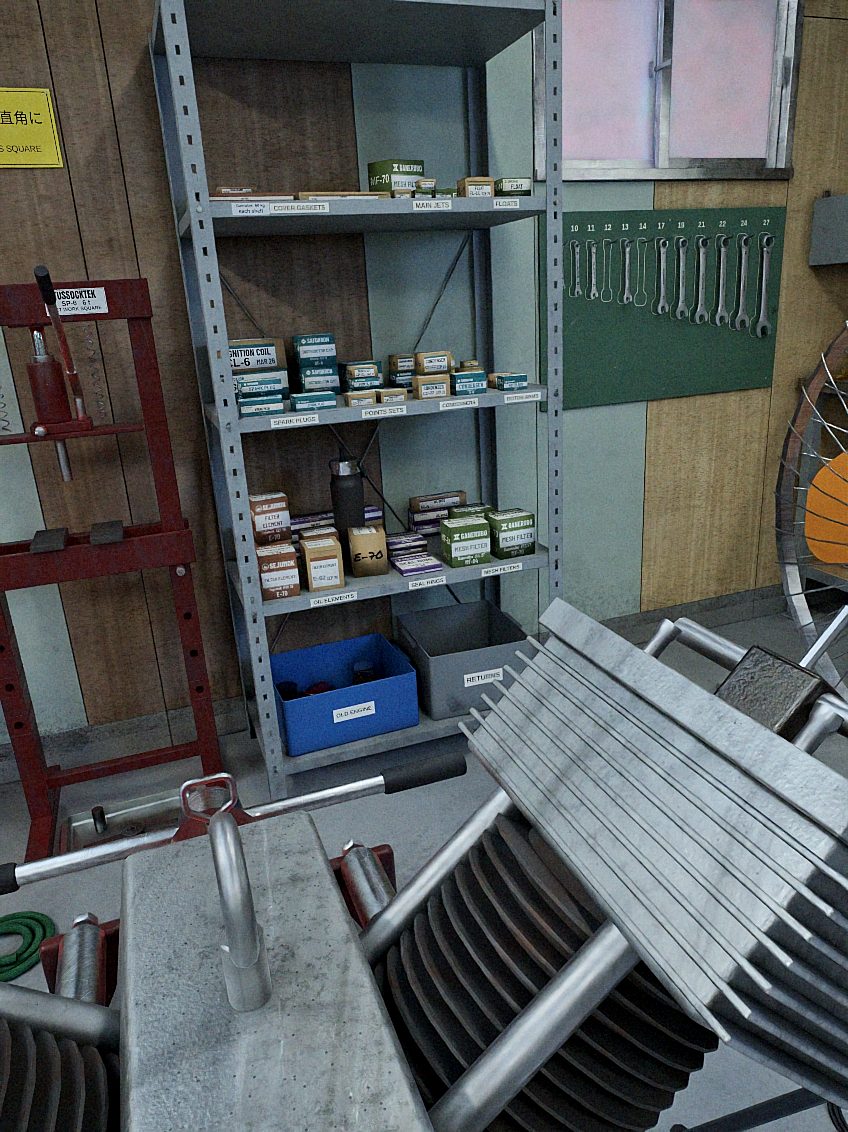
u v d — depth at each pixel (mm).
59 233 1875
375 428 2274
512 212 1819
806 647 862
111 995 487
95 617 2155
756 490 2818
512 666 2172
